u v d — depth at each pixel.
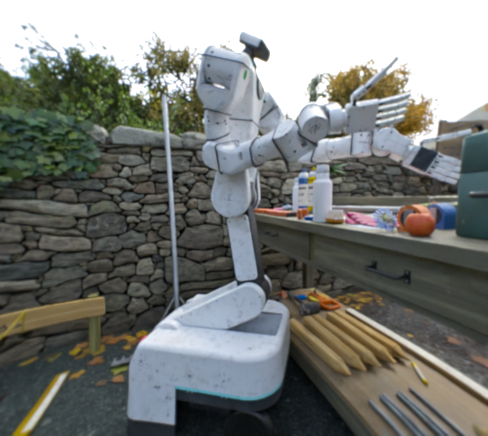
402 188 2.729
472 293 0.575
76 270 1.770
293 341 1.331
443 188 2.933
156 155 1.936
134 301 1.873
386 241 0.717
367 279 0.836
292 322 1.424
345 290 2.510
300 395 1.252
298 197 1.672
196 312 1.118
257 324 1.268
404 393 1.010
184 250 1.998
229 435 0.958
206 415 1.155
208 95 0.865
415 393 1.005
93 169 1.749
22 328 1.503
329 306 1.670
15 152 1.636
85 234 1.809
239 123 1.044
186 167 1.985
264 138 0.829
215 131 0.916
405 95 0.734
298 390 1.282
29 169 1.651
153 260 1.940
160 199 1.928
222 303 1.086
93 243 1.841
